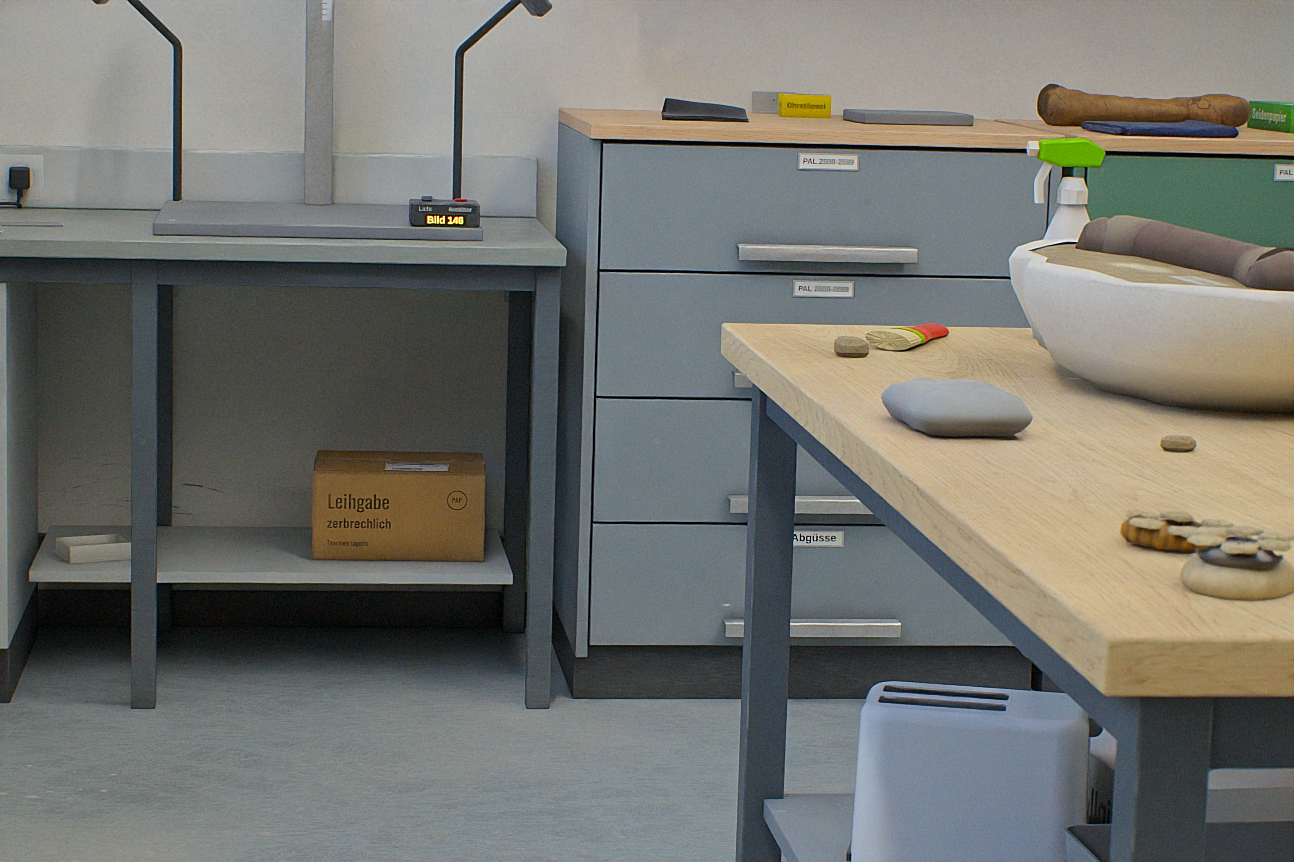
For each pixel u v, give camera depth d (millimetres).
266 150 5207
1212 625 1849
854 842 3186
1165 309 2738
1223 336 2716
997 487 2352
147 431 4641
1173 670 1816
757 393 3413
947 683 4941
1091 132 4907
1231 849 2841
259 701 4787
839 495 4832
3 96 5137
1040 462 2487
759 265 4754
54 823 4062
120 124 5169
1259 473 2462
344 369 5286
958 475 2405
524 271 4677
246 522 5309
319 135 5084
